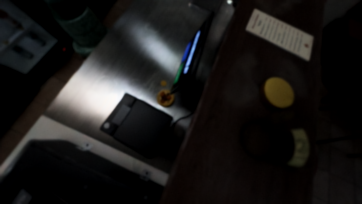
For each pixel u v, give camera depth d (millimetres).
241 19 353
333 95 1621
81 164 312
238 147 250
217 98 276
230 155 244
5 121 1189
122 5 1762
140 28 578
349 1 1441
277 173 243
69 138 419
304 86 309
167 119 346
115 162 412
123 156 420
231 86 288
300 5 398
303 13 388
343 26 1469
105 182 306
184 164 231
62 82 1366
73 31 1042
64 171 304
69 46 1440
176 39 581
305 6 399
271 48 334
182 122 473
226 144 249
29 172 283
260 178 237
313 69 328
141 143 322
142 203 302
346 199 1318
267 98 272
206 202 217
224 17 653
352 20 1466
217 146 246
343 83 1765
